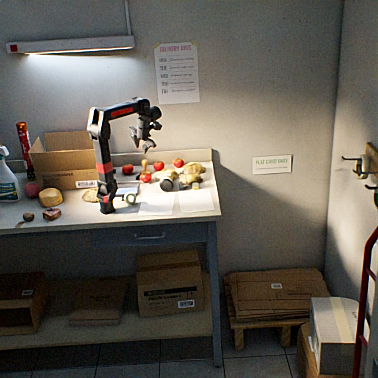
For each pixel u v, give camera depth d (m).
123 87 2.532
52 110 2.571
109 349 2.743
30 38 2.418
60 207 2.302
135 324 2.584
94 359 2.683
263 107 2.599
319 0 2.384
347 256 2.561
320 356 2.151
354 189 2.387
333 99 2.592
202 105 2.584
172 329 2.535
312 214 2.879
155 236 2.203
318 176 2.778
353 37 2.278
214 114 2.607
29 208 2.310
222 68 2.506
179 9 2.381
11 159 2.679
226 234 2.919
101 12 2.377
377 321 1.112
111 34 2.421
